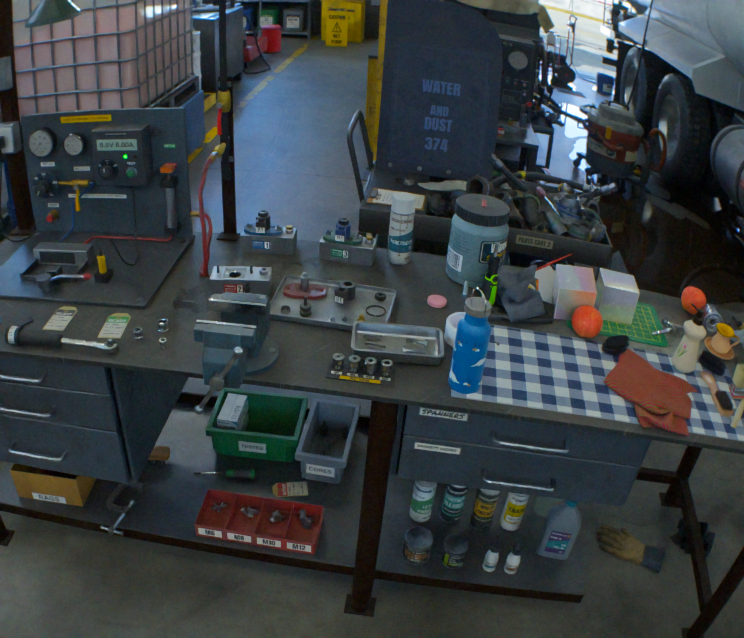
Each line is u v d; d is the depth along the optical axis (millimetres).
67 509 2157
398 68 2973
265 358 1582
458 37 2845
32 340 1627
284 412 2436
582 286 1695
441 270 1949
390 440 1618
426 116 3058
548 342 1694
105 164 1864
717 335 1678
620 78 6373
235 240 2055
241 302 1485
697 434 1447
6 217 3872
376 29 8860
